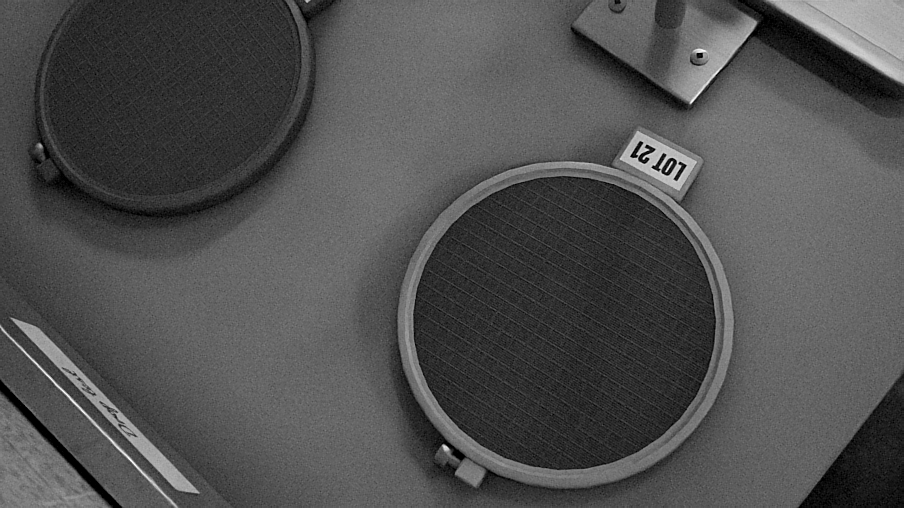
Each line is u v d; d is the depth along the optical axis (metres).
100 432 0.434
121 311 0.525
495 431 0.464
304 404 0.496
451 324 0.482
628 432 0.455
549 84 0.525
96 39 0.562
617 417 0.457
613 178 0.490
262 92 0.535
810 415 0.457
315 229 0.522
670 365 0.460
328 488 0.482
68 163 0.541
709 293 0.467
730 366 0.469
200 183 0.525
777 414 0.460
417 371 0.478
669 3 0.489
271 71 0.538
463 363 0.476
